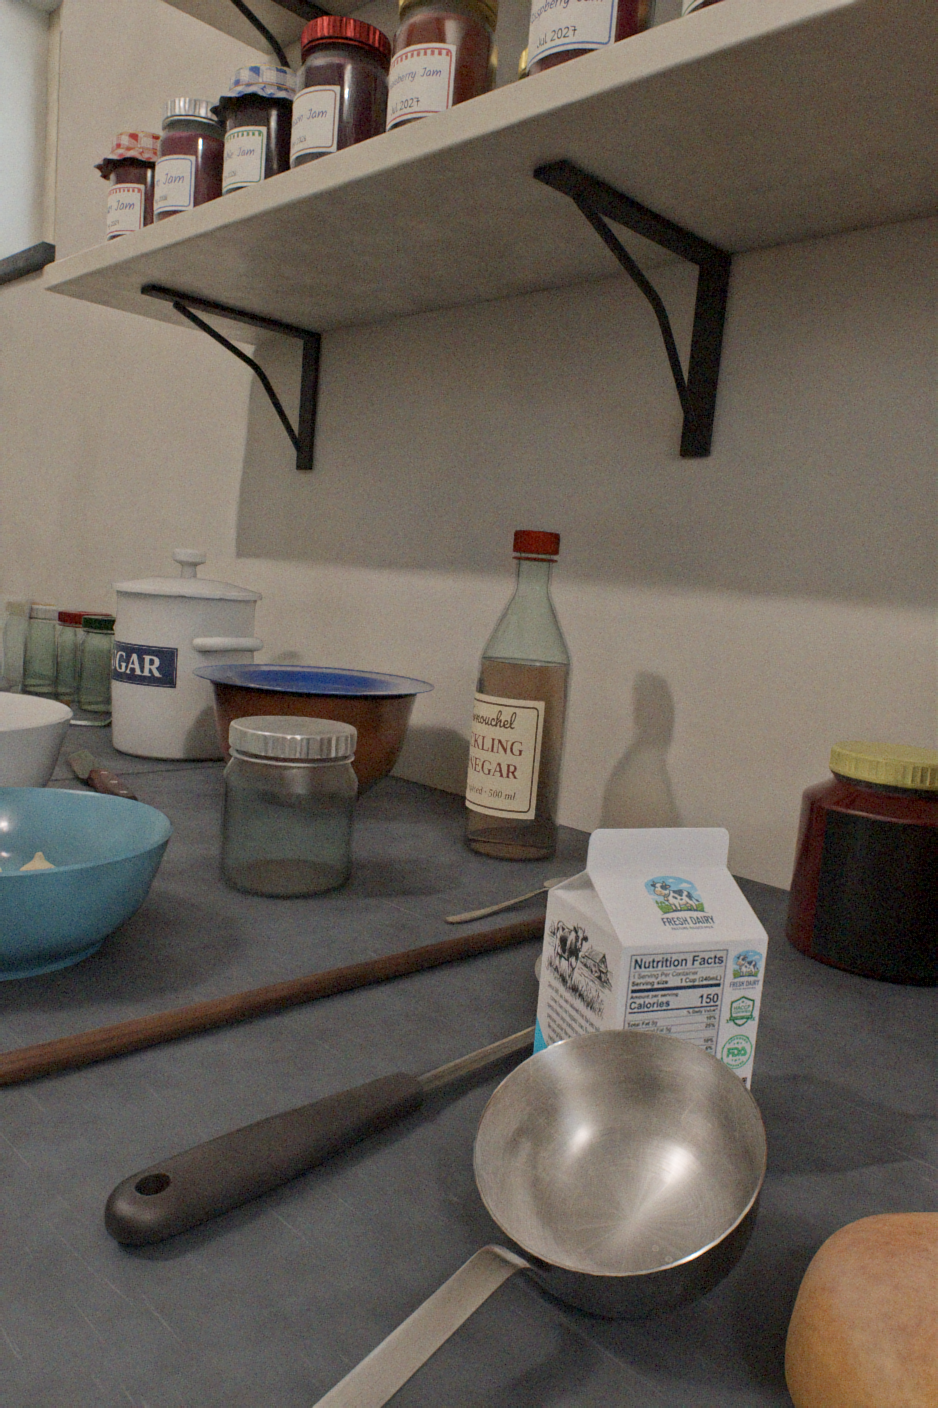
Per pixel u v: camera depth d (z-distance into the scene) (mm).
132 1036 402
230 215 758
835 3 428
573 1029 367
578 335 840
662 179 614
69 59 1495
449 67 654
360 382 1042
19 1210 302
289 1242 298
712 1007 353
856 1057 454
